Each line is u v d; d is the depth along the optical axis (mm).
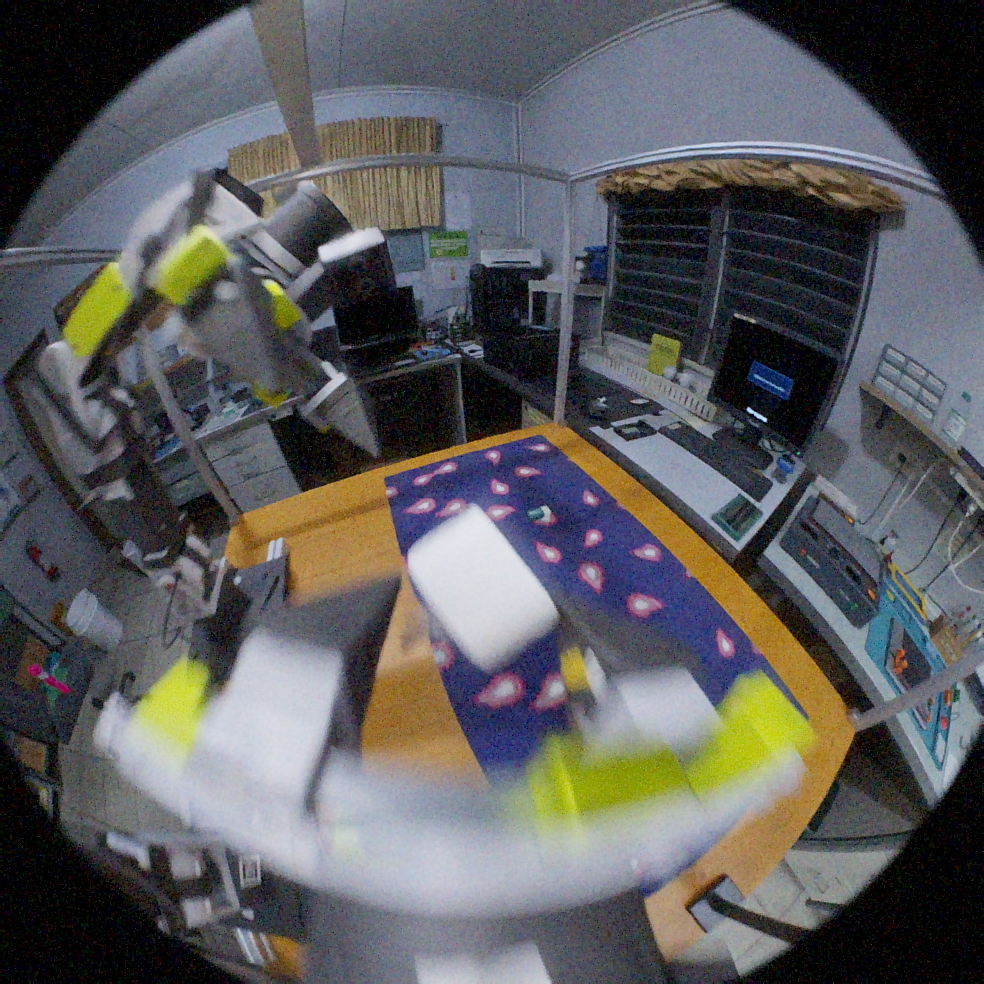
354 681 52
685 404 889
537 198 1271
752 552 923
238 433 1152
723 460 610
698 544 441
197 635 271
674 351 968
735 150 106
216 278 59
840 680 366
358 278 141
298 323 132
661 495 578
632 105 419
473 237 1494
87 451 88
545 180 1127
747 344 554
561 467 624
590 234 1114
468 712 277
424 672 316
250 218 87
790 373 465
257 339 67
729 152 115
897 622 174
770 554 404
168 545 192
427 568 88
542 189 1191
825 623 271
